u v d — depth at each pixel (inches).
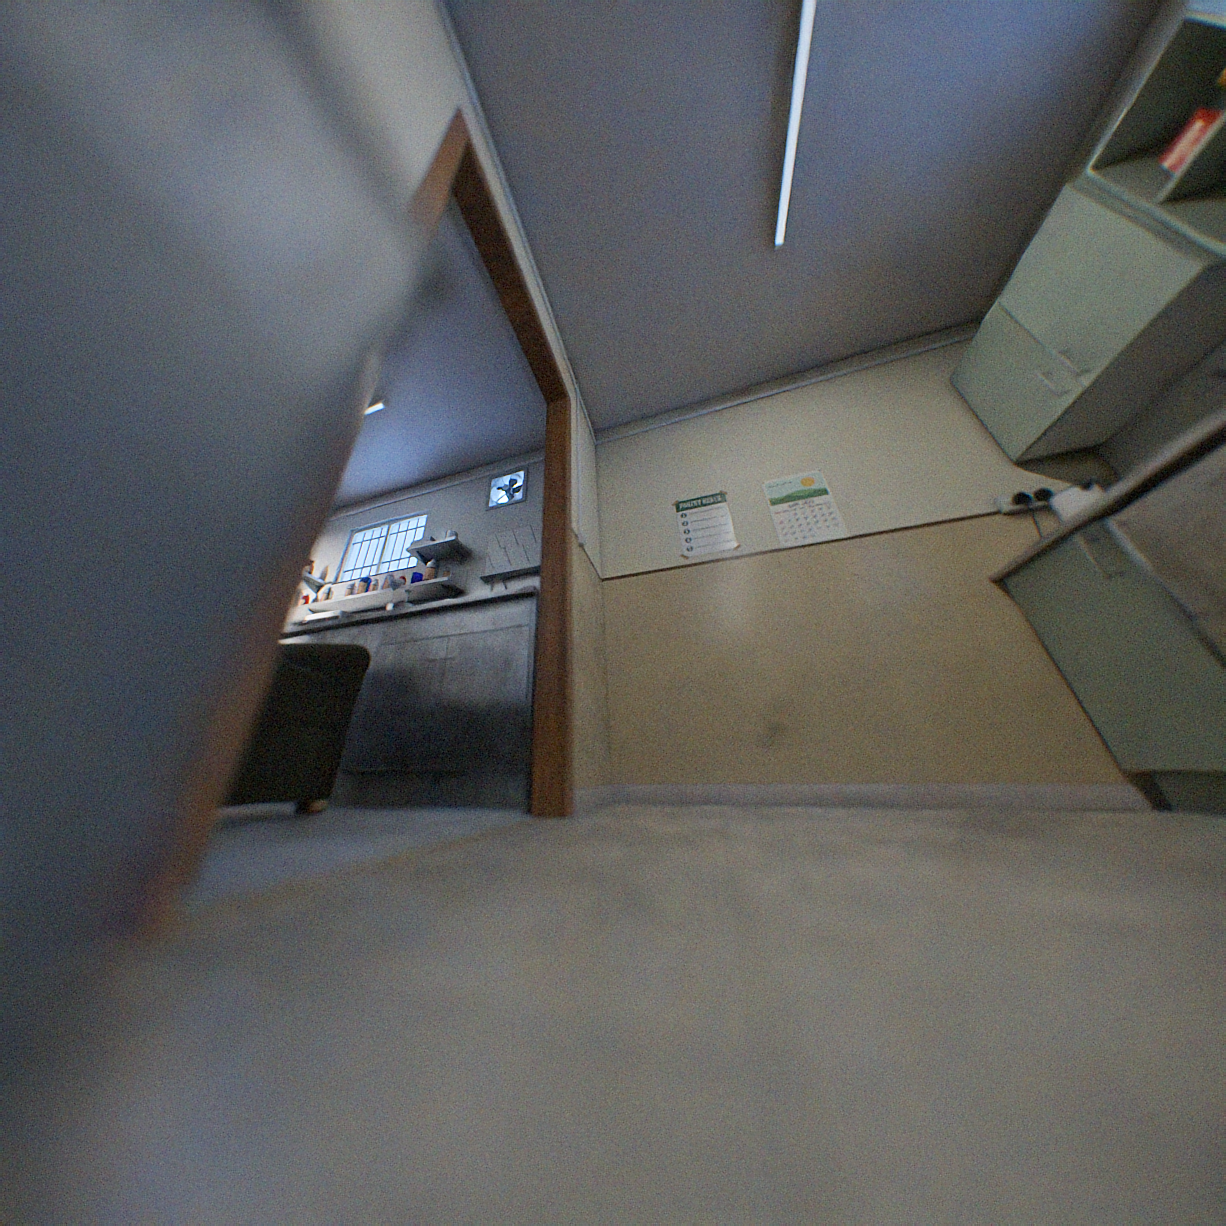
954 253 73.87
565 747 49.09
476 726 57.70
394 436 112.53
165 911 12.12
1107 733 49.20
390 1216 4.59
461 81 50.66
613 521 94.96
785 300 80.98
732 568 78.76
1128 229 47.73
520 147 60.87
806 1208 4.63
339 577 125.32
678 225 69.72
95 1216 4.62
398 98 34.32
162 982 9.88
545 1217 4.56
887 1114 5.88
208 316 4.58
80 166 3.68
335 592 120.63
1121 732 47.53
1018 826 35.34
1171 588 40.16
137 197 4.07
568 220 68.95
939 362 83.48
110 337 3.74
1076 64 54.17
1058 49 53.03
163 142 4.33
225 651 4.45
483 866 22.01
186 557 4.11
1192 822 36.80
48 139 3.50
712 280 77.57
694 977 9.86
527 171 63.30
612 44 52.34
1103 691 48.86
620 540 91.64
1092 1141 5.42
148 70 4.27
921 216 68.89
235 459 4.68
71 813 3.18
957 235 71.39
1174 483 38.57
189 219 4.51
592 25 51.00
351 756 63.25
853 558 71.43
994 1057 7.02
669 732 68.98
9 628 2.99
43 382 3.30
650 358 92.05
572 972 10.17
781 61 53.72
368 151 7.66
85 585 3.40
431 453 118.61
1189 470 37.32
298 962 10.87
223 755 14.20
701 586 79.33
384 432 111.19
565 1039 7.61
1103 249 50.56
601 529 95.13
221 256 4.80
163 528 3.95
